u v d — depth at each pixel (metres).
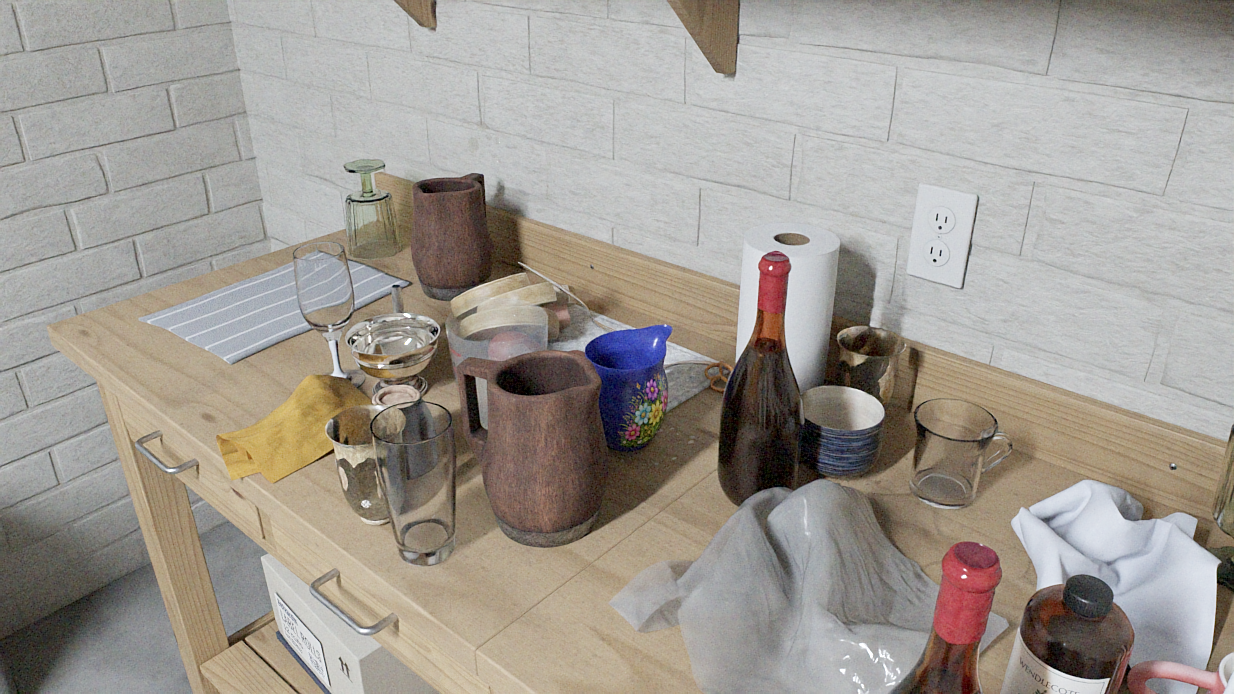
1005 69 0.974
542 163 1.495
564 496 0.908
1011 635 0.834
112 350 1.338
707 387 1.234
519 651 0.824
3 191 1.754
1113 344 0.997
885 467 1.069
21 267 1.823
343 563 0.954
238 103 2.059
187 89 1.963
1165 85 0.876
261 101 2.018
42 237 1.833
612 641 0.834
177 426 1.157
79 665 1.949
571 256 1.496
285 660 1.720
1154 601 0.833
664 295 1.389
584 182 1.446
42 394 1.925
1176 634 0.824
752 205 1.250
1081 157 0.950
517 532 0.941
